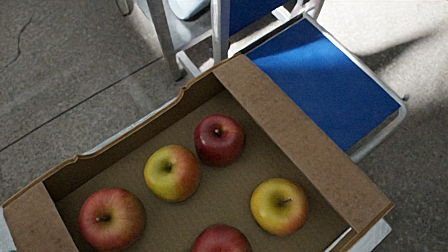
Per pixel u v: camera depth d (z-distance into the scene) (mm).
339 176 308
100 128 1256
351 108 744
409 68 1373
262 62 803
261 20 1492
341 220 355
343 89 767
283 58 807
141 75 1362
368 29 1466
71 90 1332
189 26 1219
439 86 1334
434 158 1195
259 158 387
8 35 1466
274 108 340
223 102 421
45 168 1186
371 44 1429
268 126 331
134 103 1304
